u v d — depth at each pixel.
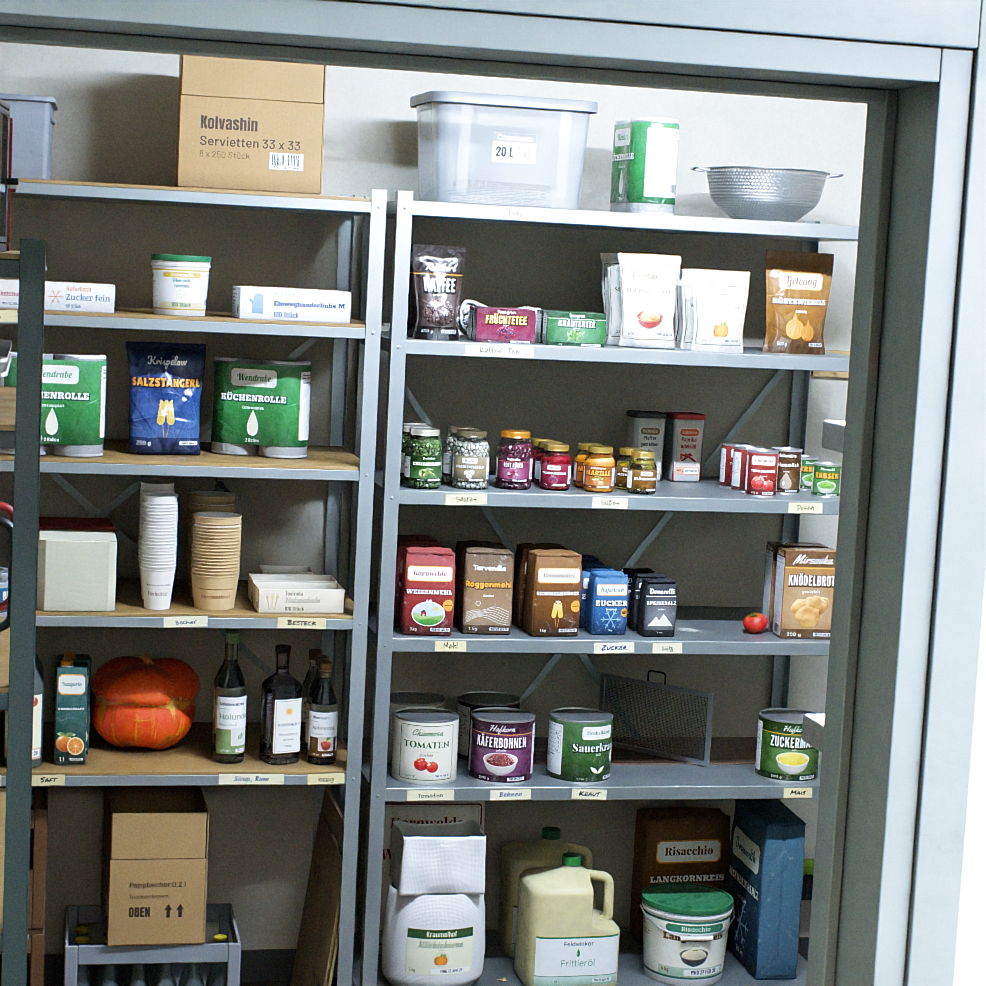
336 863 4.837
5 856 2.825
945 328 1.768
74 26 1.642
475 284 5.138
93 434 4.519
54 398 4.485
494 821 5.315
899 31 1.721
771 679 5.432
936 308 1.764
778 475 4.959
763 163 5.260
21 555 2.781
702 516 5.338
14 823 2.822
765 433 5.347
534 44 1.663
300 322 4.545
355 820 4.702
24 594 2.788
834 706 1.901
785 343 4.940
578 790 4.811
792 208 4.848
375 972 4.756
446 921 4.814
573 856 4.943
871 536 1.857
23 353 2.750
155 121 4.925
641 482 4.793
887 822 1.812
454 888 4.816
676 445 5.115
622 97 5.161
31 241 2.735
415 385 5.136
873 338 1.846
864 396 1.852
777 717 4.986
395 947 4.834
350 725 4.673
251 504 5.083
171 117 4.932
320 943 4.881
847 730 1.886
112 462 4.493
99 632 5.041
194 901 4.697
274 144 4.569
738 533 5.364
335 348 5.065
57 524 4.737
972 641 1.802
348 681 5.172
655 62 1.693
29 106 4.427
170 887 4.681
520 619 4.878
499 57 1.717
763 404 5.337
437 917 4.809
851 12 1.710
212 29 1.612
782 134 5.261
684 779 4.934
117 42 1.676
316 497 5.116
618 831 5.391
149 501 4.570
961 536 1.788
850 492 1.877
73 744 4.615
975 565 1.794
